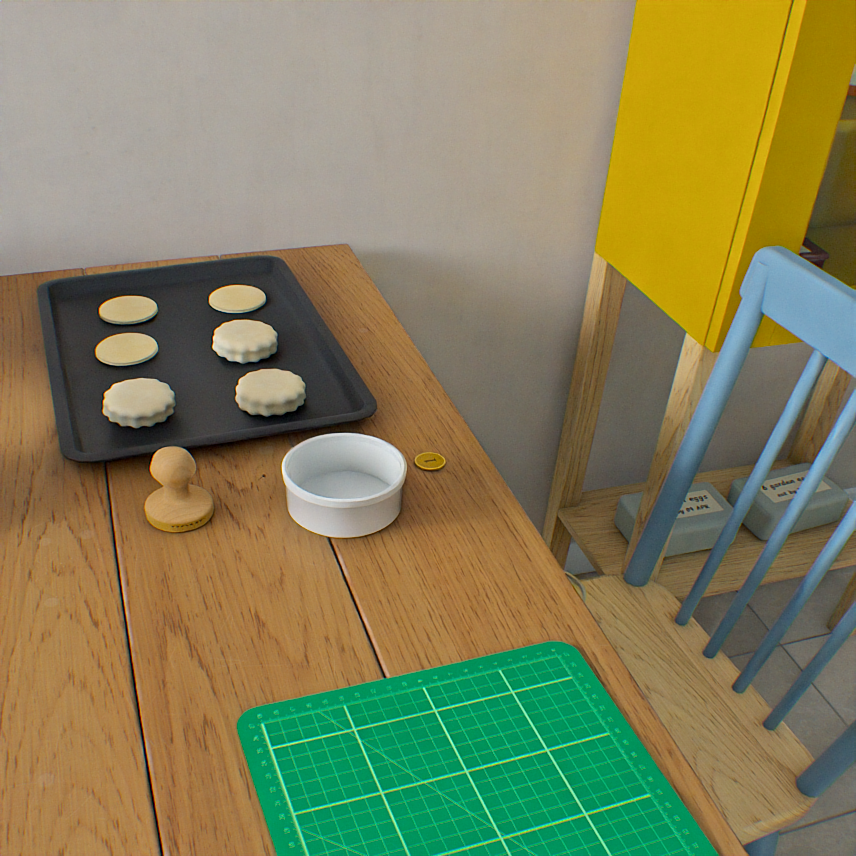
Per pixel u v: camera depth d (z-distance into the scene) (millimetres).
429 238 1233
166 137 1056
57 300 1036
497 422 1469
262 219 1153
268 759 567
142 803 539
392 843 523
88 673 617
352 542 735
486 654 646
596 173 1237
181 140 1063
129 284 1067
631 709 610
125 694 605
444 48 1077
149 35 980
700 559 1457
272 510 762
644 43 1078
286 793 547
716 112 977
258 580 697
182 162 1080
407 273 1257
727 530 994
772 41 872
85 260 1122
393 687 617
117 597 676
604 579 1130
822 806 1344
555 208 1255
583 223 1282
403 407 890
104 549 717
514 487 1572
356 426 862
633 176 1157
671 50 1030
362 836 526
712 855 520
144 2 958
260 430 823
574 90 1154
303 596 685
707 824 539
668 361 1487
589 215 1276
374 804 544
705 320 1066
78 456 783
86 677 614
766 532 1478
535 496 1600
